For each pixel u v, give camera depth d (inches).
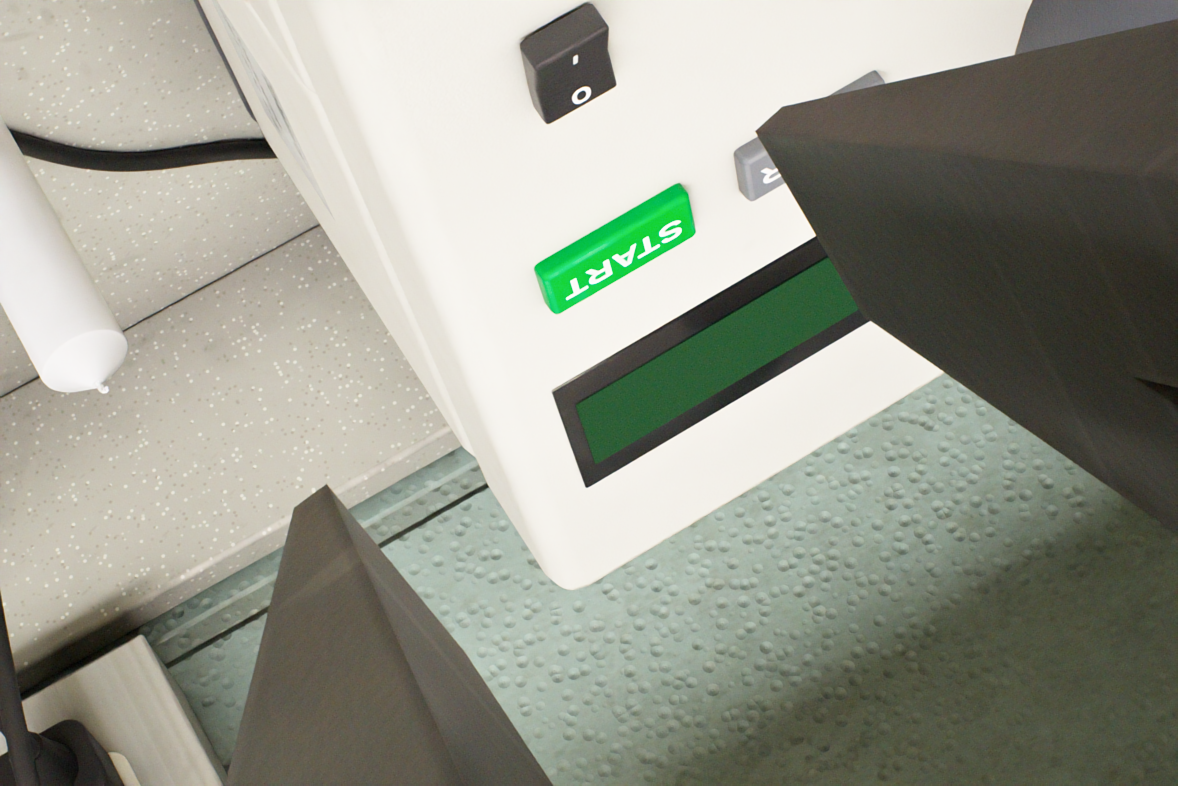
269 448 28.33
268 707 2.95
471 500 28.39
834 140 3.33
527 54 15.87
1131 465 3.34
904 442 28.07
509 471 20.99
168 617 28.12
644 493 22.30
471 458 28.66
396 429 28.25
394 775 2.63
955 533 27.43
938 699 26.49
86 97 25.88
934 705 26.46
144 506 28.16
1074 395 3.32
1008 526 27.39
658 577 27.61
